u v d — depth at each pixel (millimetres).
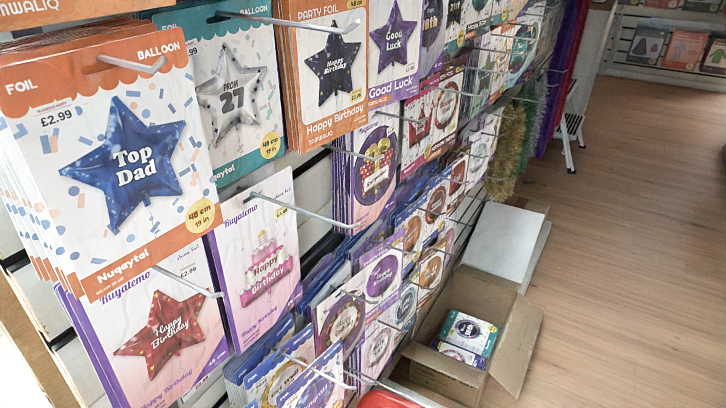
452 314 1748
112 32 337
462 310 1788
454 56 1192
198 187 414
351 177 762
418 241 1108
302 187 735
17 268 385
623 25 4004
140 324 468
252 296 610
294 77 542
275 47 531
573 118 2843
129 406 496
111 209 350
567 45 1897
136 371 486
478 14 1029
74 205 326
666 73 4017
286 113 572
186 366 545
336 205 815
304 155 714
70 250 335
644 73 4102
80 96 306
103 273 363
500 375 1357
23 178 308
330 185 814
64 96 298
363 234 927
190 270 499
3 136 292
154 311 477
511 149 1619
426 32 797
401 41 690
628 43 4050
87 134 317
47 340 433
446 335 1664
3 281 486
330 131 613
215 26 434
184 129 382
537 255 1978
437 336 1701
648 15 3881
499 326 1735
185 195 404
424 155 969
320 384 699
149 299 467
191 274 502
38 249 362
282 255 633
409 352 1349
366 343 1015
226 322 599
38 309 411
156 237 393
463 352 1572
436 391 1505
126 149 345
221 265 543
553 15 2075
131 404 498
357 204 807
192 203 414
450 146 1106
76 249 338
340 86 595
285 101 563
